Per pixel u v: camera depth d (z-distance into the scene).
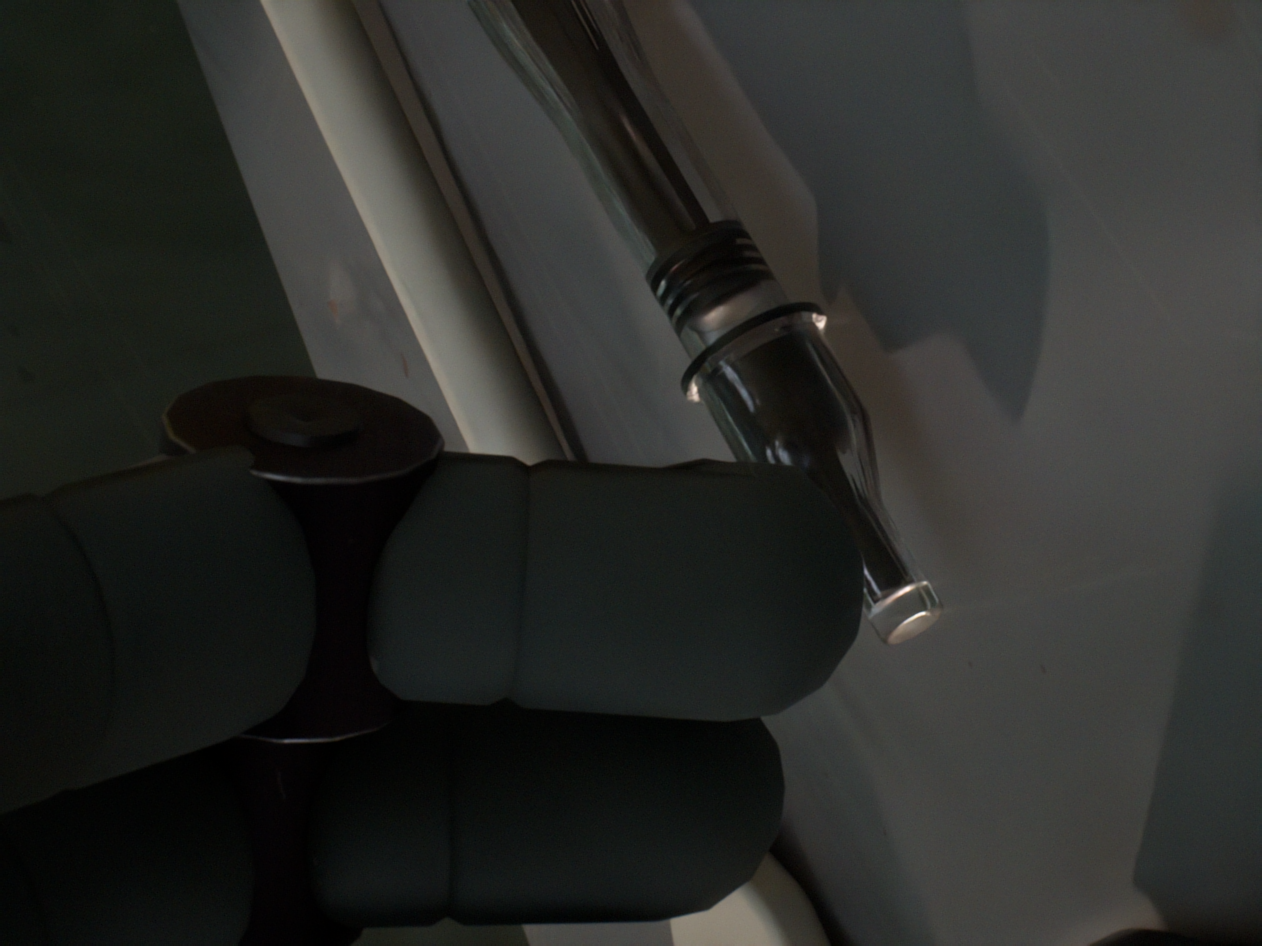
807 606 0.169
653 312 0.337
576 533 0.167
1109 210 0.270
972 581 0.302
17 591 0.150
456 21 0.354
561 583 0.166
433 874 0.179
